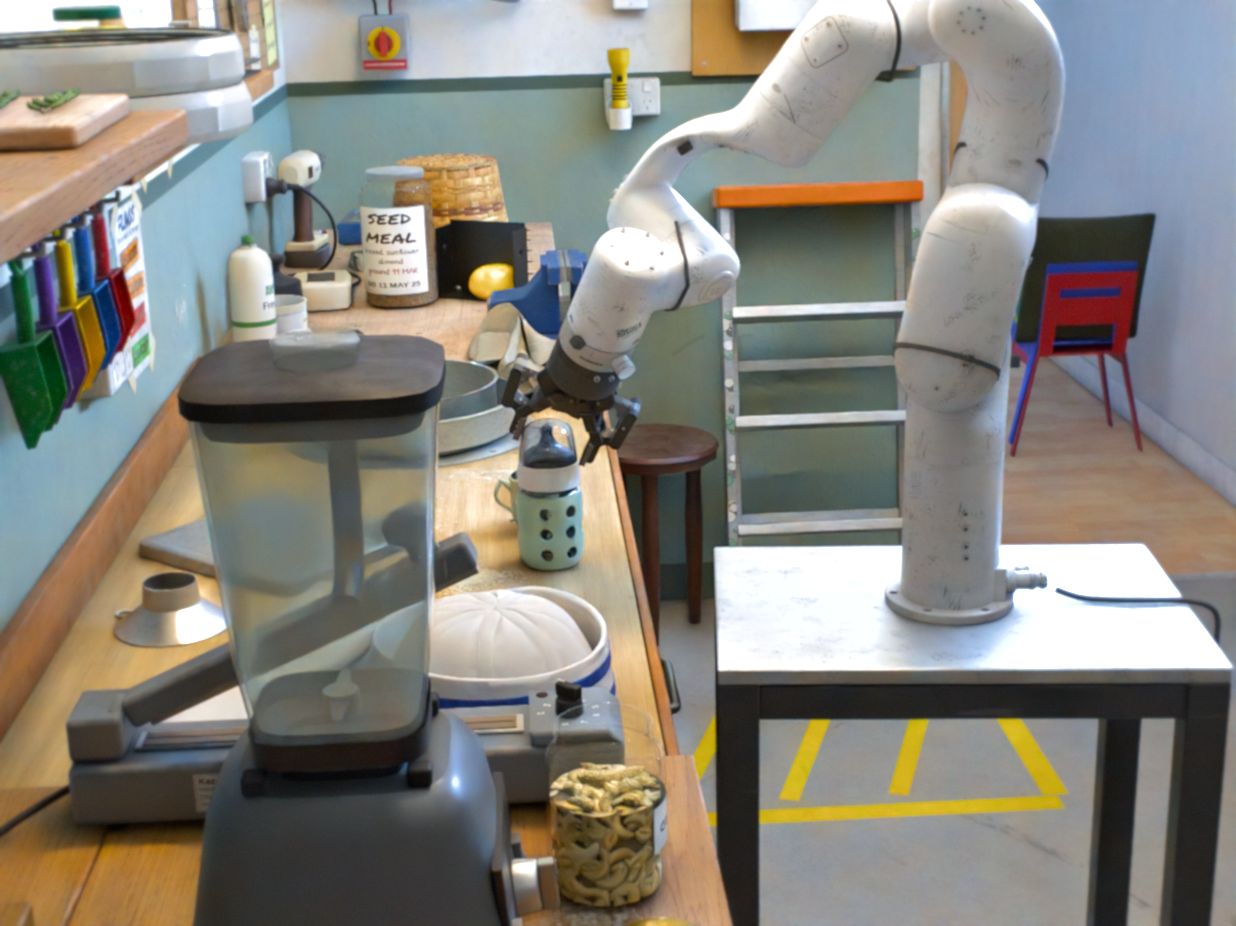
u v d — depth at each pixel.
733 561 1.856
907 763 3.266
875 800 3.133
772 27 3.603
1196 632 1.644
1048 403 5.636
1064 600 1.729
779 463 4.002
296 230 3.328
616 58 3.616
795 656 1.613
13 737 1.500
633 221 1.682
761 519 3.874
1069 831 3.011
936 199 3.847
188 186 2.539
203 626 1.704
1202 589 4.066
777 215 3.836
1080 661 1.587
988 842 2.982
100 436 1.955
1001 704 1.590
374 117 3.724
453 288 3.073
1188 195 4.886
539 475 1.821
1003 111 1.541
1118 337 5.004
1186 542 4.370
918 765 3.258
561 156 3.771
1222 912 2.757
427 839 0.987
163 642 1.682
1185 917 1.642
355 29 3.670
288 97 3.701
